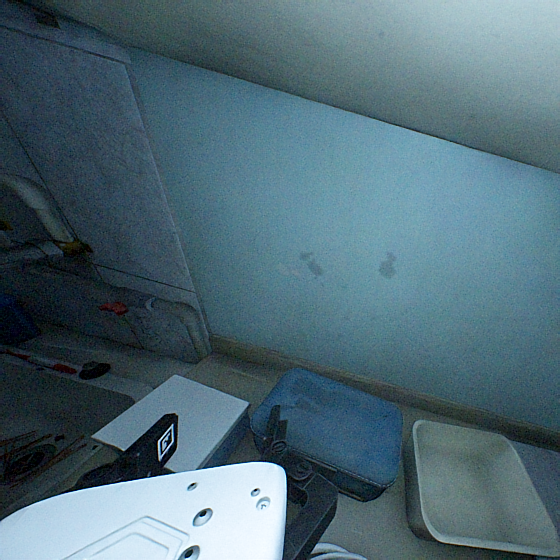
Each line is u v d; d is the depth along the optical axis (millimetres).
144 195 287
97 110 238
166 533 70
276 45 120
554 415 431
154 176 270
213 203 287
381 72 116
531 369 371
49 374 415
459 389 430
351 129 221
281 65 146
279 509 84
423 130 202
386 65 107
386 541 283
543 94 93
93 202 304
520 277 282
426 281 306
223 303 392
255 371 445
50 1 153
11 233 361
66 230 329
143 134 245
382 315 352
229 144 245
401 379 439
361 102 174
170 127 244
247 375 433
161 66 215
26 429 455
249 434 347
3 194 319
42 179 298
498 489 352
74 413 477
